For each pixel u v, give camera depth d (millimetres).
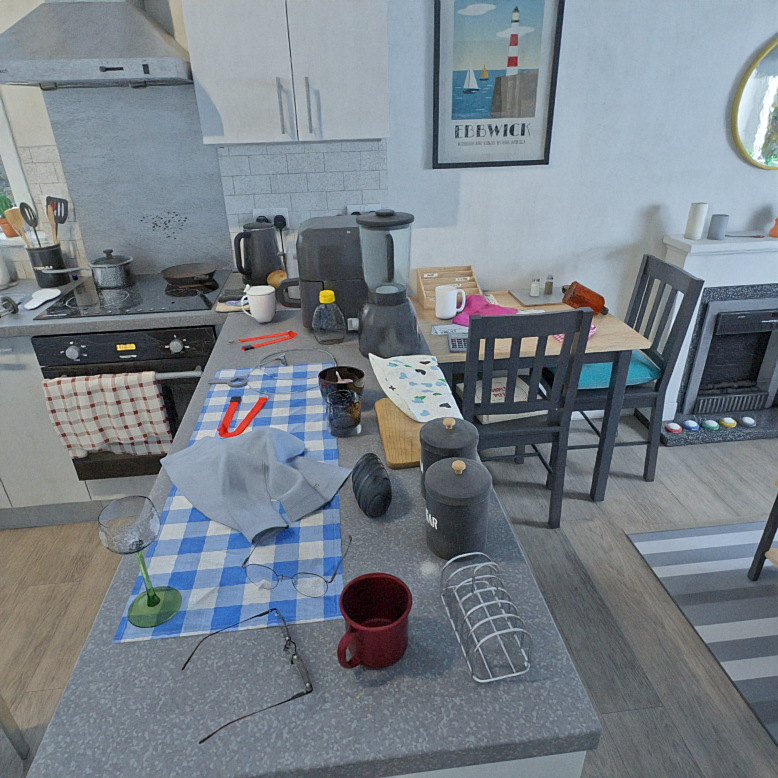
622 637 1762
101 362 1937
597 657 1702
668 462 2598
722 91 2316
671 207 2517
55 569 2090
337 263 1575
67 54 1640
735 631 1764
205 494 993
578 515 2284
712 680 1625
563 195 2440
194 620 752
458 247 2495
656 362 2301
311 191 2311
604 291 2669
